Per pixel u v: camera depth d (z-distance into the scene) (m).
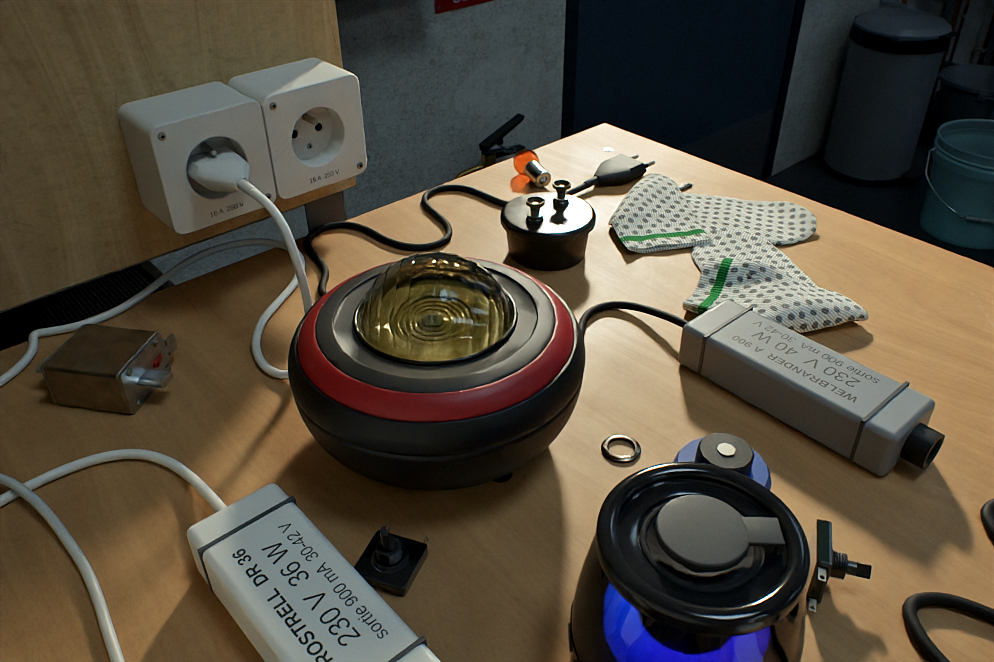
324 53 0.586
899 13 2.555
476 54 1.736
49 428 0.471
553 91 1.938
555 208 0.614
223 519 0.376
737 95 2.476
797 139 2.837
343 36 1.510
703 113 2.397
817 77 2.745
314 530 0.370
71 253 0.527
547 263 0.600
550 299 0.440
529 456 0.404
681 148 2.398
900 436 0.420
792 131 2.789
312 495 0.428
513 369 0.390
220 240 1.521
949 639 0.357
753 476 0.370
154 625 0.366
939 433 0.426
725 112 2.472
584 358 0.426
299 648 0.322
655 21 2.080
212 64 0.536
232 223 0.595
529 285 0.449
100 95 0.498
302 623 0.331
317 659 0.318
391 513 0.417
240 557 0.358
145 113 0.496
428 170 1.784
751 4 2.325
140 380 0.480
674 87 2.251
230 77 0.548
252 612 0.336
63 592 0.380
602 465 0.444
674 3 2.100
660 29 2.107
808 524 0.409
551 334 0.414
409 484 0.395
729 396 0.489
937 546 0.398
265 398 0.491
